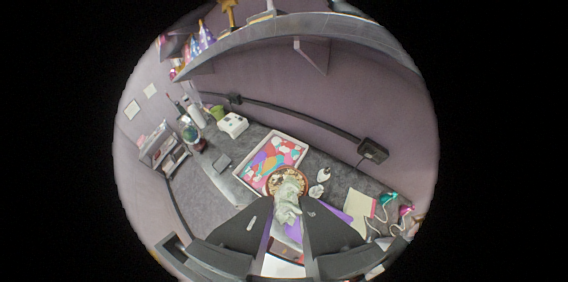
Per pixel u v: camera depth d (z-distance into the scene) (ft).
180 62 2.019
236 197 1.285
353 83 0.672
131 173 1.494
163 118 3.764
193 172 4.821
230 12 0.287
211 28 0.731
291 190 0.282
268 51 0.875
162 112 3.739
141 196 1.532
